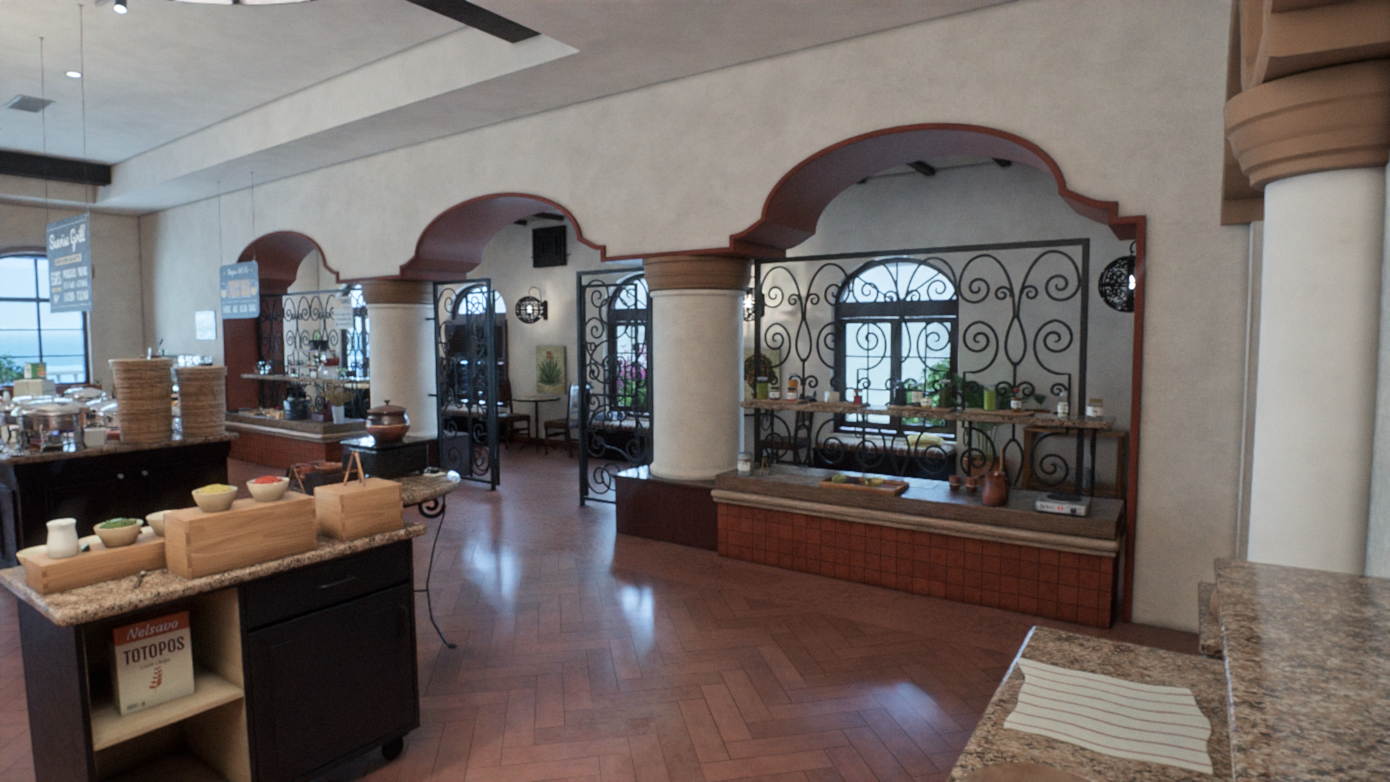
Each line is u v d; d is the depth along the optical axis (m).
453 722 3.109
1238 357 3.768
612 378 10.244
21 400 4.813
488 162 6.869
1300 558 1.665
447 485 3.654
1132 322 6.598
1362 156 1.527
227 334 10.099
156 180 9.135
